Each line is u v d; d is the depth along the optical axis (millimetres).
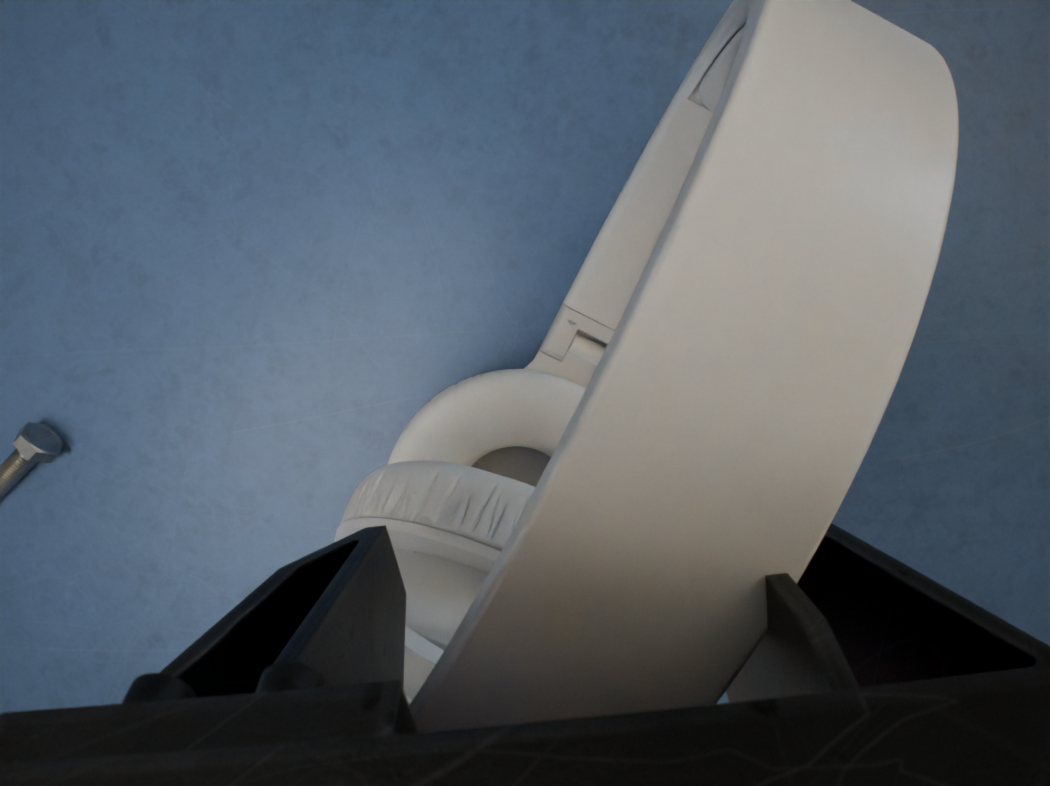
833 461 68
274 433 237
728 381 67
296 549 242
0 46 223
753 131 72
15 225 230
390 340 233
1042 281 228
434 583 135
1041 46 219
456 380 234
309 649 66
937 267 228
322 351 234
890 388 68
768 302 68
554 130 224
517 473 217
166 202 228
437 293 231
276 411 236
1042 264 227
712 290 67
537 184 226
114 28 222
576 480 68
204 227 229
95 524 242
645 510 68
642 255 209
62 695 250
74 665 248
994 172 224
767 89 74
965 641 70
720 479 67
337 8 220
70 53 223
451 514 134
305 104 224
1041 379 232
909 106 79
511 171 226
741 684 84
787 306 68
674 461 67
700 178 69
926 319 230
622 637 71
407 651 120
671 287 67
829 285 69
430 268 230
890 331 69
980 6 218
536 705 76
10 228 230
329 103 224
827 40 81
